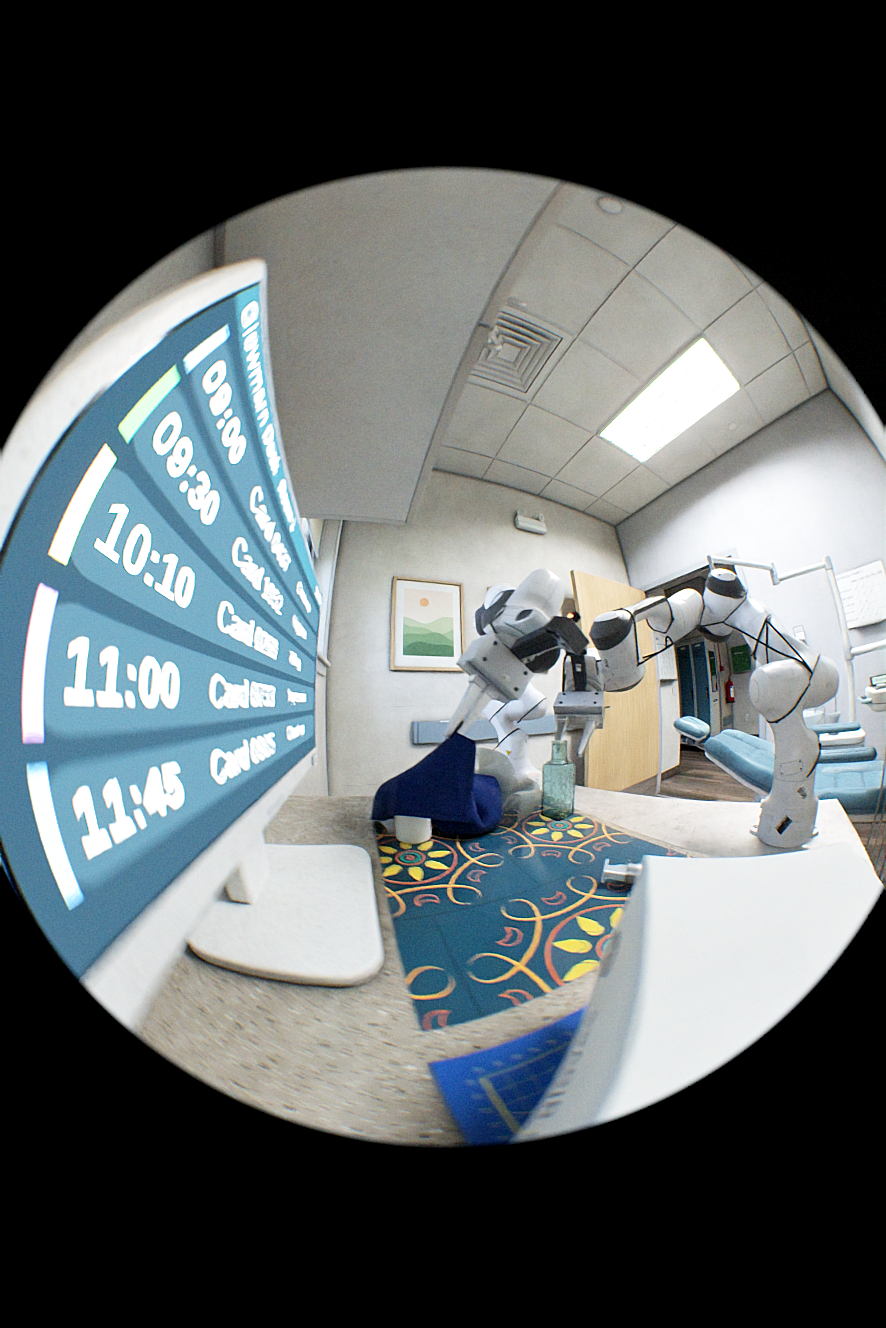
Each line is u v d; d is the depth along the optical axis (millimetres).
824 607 715
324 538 1540
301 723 290
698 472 1572
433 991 88
